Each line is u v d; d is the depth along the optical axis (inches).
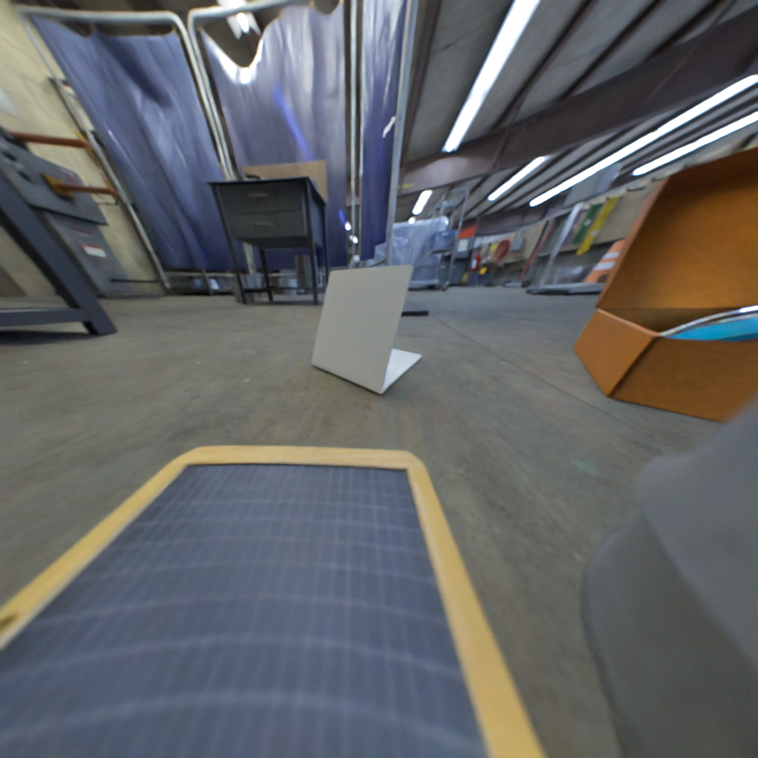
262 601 4.43
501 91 142.43
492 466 7.36
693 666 3.04
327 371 14.88
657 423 9.97
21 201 23.14
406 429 9.04
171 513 6.00
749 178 17.30
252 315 43.66
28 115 83.52
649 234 18.19
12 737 3.95
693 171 17.62
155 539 5.53
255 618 4.28
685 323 15.87
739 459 2.93
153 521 5.89
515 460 7.64
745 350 9.44
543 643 4.34
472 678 3.78
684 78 155.89
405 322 33.32
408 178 185.91
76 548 5.56
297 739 3.51
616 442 8.76
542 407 10.70
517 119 169.12
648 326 16.61
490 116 159.37
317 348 15.77
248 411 10.55
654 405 10.93
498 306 49.34
